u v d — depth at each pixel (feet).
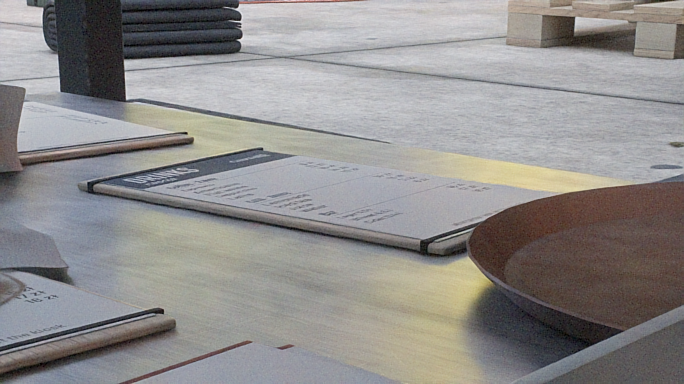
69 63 3.980
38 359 1.727
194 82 9.243
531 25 11.300
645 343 0.842
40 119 3.411
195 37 10.603
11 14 13.804
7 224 2.411
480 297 2.024
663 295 1.989
